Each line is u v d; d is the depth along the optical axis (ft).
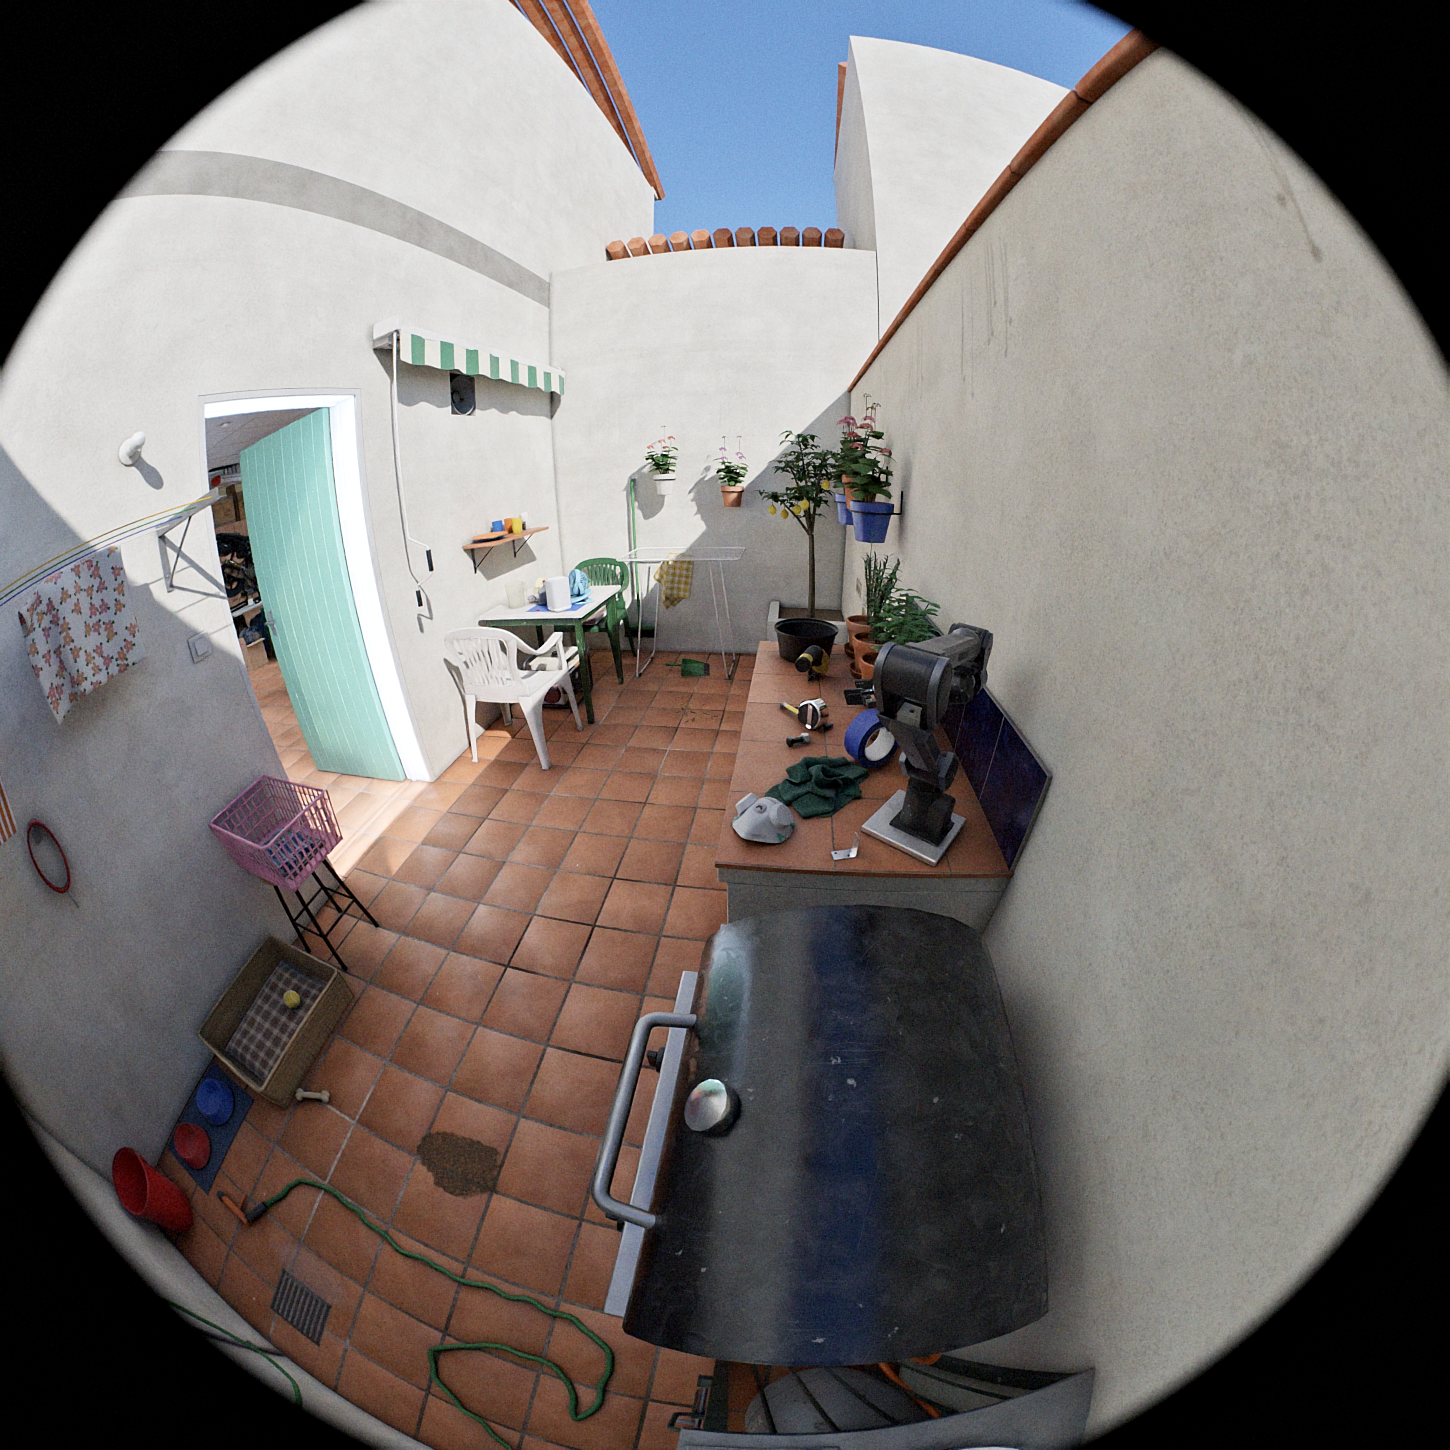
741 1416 0.868
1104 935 1.492
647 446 10.465
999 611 2.833
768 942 1.894
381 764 7.803
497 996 4.484
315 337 3.656
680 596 11.415
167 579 2.698
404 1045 3.740
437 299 5.637
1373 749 0.407
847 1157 1.055
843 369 9.546
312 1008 3.409
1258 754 0.835
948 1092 1.215
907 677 1.792
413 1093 3.290
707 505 11.592
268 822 4.391
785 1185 1.008
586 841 6.808
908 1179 0.960
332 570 6.040
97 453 1.284
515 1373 1.017
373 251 3.787
